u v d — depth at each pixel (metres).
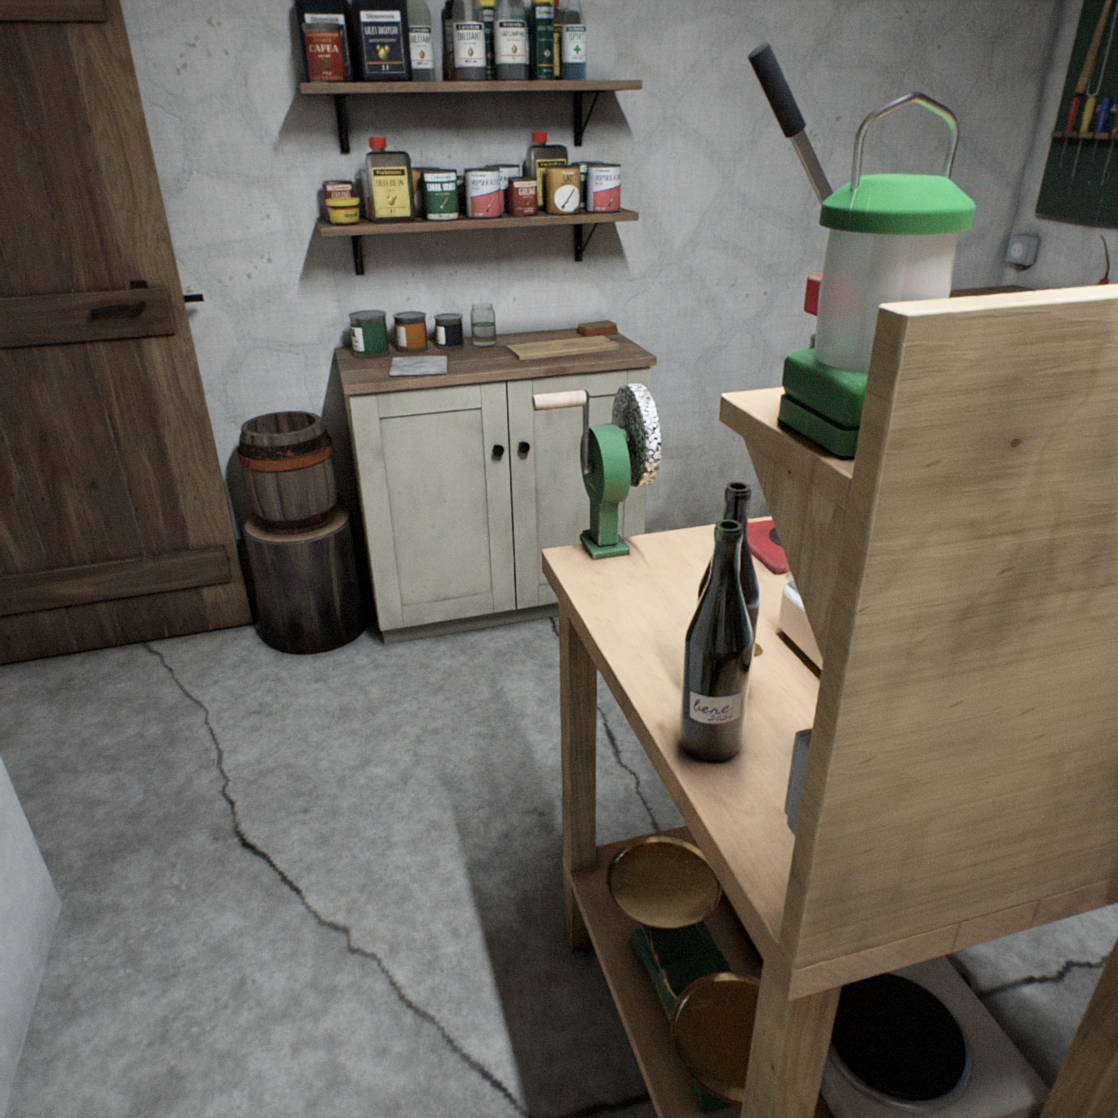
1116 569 0.567
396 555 2.463
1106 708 0.634
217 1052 1.505
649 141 2.533
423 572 2.513
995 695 0.591
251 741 2.246
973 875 0.685
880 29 2.572
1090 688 0.618
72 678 2.507
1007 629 0.564
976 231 2.970
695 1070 1.113
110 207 2.125
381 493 2.357
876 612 0.523
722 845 0.788
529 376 2.309
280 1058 1.494
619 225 2.617
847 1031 1.207
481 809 2.017
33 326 2.176
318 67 2.045
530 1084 1.449
